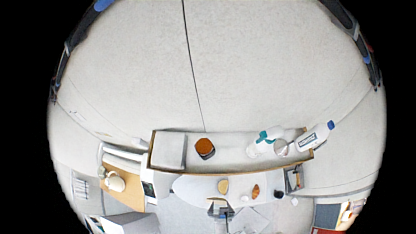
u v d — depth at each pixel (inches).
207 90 10.55
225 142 18.83
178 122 16.34
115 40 4.10
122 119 15.20
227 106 12.96
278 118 15.75
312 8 2.07
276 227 40.39
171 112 13.82
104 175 23.53
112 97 9.83
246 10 4.05
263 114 14.64
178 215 48.83
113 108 11.99
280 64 7.46
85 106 9.94
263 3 3.36
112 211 34.64
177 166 14.43
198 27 5.19
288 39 5.29
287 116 15.23
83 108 10.28
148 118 15.09
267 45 6.15
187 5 3.69
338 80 6.94
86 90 6.98
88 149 22.81
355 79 5.03
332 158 19.53
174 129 18.68
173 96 11.09
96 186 36.67
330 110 13.29
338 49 3.69
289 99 11.52
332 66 5.76
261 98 11.60
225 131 19.59
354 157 9.36
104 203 35.55
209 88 10.31
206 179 34.06
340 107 12.05
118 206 40.80
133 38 4.73
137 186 26.95
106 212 30.05
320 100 11.08
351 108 11.77
